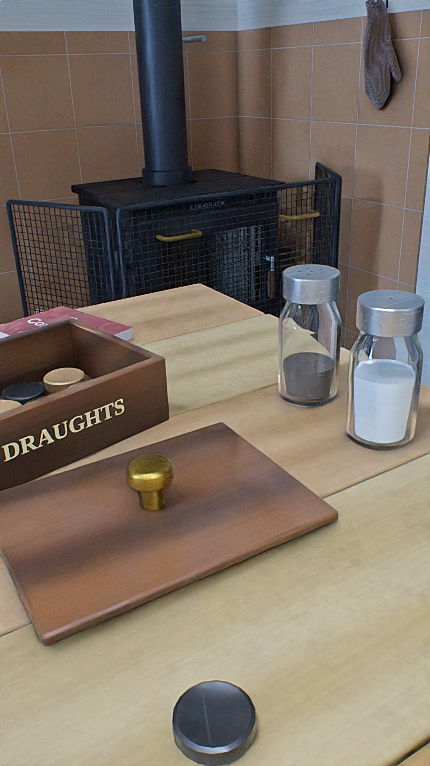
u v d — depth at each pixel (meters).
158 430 0.424
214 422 0.432
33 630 0.275
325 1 1.814
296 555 0.312
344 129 1.863
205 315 0.620
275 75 2.058
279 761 0.220
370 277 1.924
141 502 0.330
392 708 0.236
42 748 0.226
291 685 0.246
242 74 2.199
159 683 0.249
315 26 1.859
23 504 0.337
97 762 0.221
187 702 0.233
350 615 0.277
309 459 0.387
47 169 2.000
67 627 0.262
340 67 1.817
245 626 0.273
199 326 0.594
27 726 0.234
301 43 1.924
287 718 0.234
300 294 0.414
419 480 0.365
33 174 1.984
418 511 0.339
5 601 0.290
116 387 0.397
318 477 0.370
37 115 1.931
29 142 1.946
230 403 0.455
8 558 0.300
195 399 0.463
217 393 0.470
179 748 0.223
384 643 0.263
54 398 0.370
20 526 0.321
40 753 0.225
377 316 0.359
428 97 1.598
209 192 1.734
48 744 0.228
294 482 0.347
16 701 0.244
